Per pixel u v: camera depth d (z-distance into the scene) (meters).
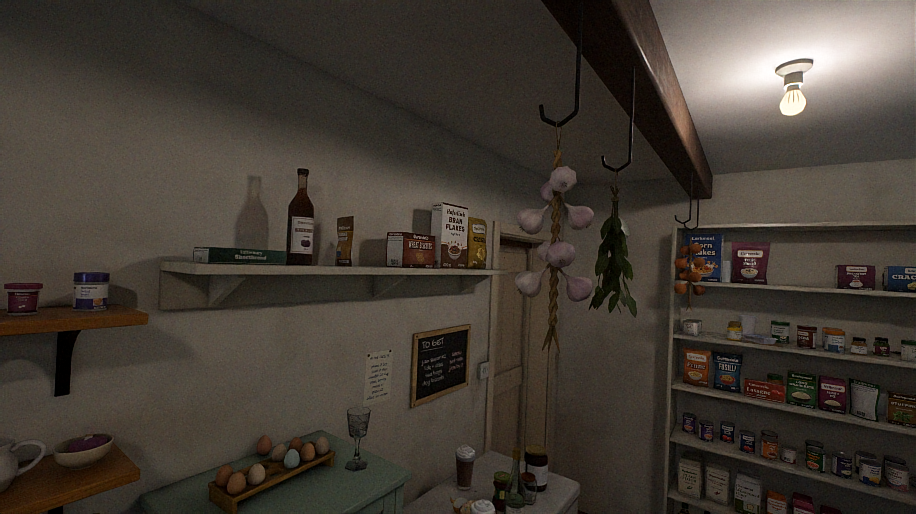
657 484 2.760
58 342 0.870
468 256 1.935
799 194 2.371
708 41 1.123
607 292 0.934
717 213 2.610
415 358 1.795
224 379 1.156
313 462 1.108
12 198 0.815
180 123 1.051
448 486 1.792
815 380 2.112
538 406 3.064
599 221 3.057
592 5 0.746
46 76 0.850
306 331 1.367
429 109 1.711
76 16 0.885
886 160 2.162
